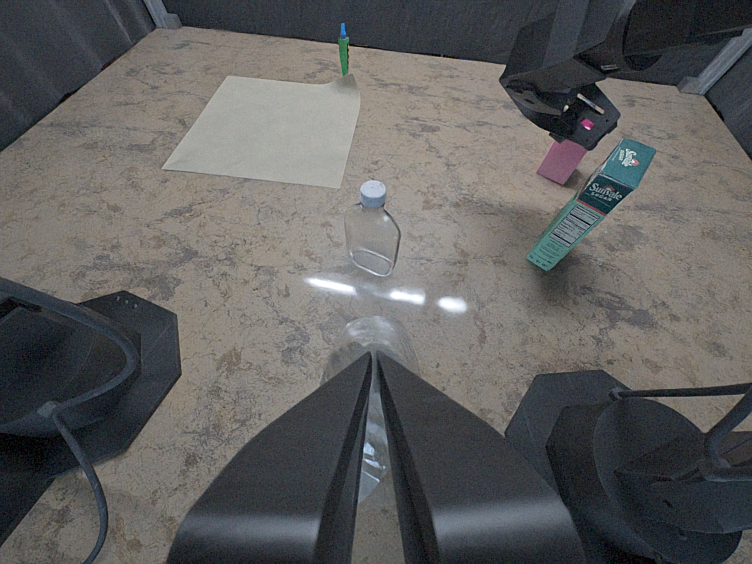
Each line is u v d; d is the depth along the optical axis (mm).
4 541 280
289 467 51
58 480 306
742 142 652
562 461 303
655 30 170
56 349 293
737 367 396
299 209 506
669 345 408
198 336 388
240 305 413
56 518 291
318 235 480
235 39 806
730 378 388
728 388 193
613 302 439
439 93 709
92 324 162
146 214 487
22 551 278
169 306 408
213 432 333
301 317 407
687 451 239
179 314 402
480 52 785
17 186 507
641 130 665
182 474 313
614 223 519
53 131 583
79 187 511
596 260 477
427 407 70
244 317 404
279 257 455
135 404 336
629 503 248
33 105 594
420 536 68
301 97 673
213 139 588
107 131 590
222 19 814
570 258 476
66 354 291
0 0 525
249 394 355
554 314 425
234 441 330
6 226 464
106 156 553
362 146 597
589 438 278
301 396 356
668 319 428
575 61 219
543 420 345
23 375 280
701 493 189
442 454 54
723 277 470
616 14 191
